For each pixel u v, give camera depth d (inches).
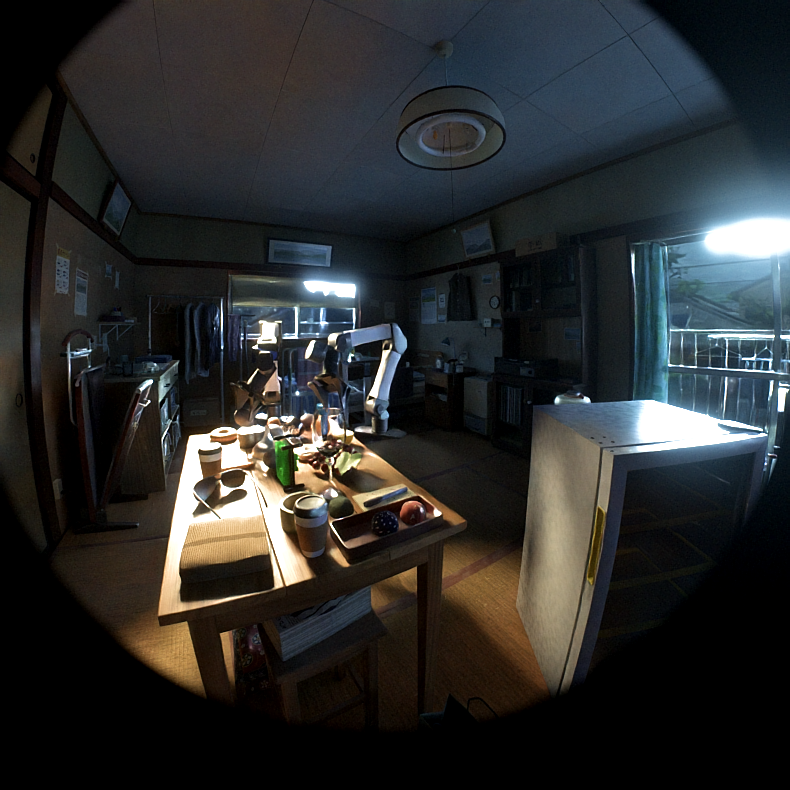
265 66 53.05
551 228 104.88
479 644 35.40
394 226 157.94
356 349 172.59
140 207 117.89
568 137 74.97
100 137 67.88
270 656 20.76
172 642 33.11
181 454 98.79
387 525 23.32
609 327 87.78
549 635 29.64
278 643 20.64
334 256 166.94
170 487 76.50
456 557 54.29
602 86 54.77
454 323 151.13
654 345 76.09
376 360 132.32
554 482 33.70
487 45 48.31
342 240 169.21
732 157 57.02
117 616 35.22
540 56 49.49
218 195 113.15
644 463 23.36
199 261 134.42
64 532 51.02
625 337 83.50
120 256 101.34
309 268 159.43
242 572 18.66
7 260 39.88
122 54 44.40
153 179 95.20
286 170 96.85
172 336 129.55
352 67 54.72
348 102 65.32
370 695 23.82
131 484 70.38
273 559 20.48
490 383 117.44
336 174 100.88
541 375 94.85
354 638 23.09
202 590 16.80
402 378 140.39
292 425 45.20
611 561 23.38
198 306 122.16
